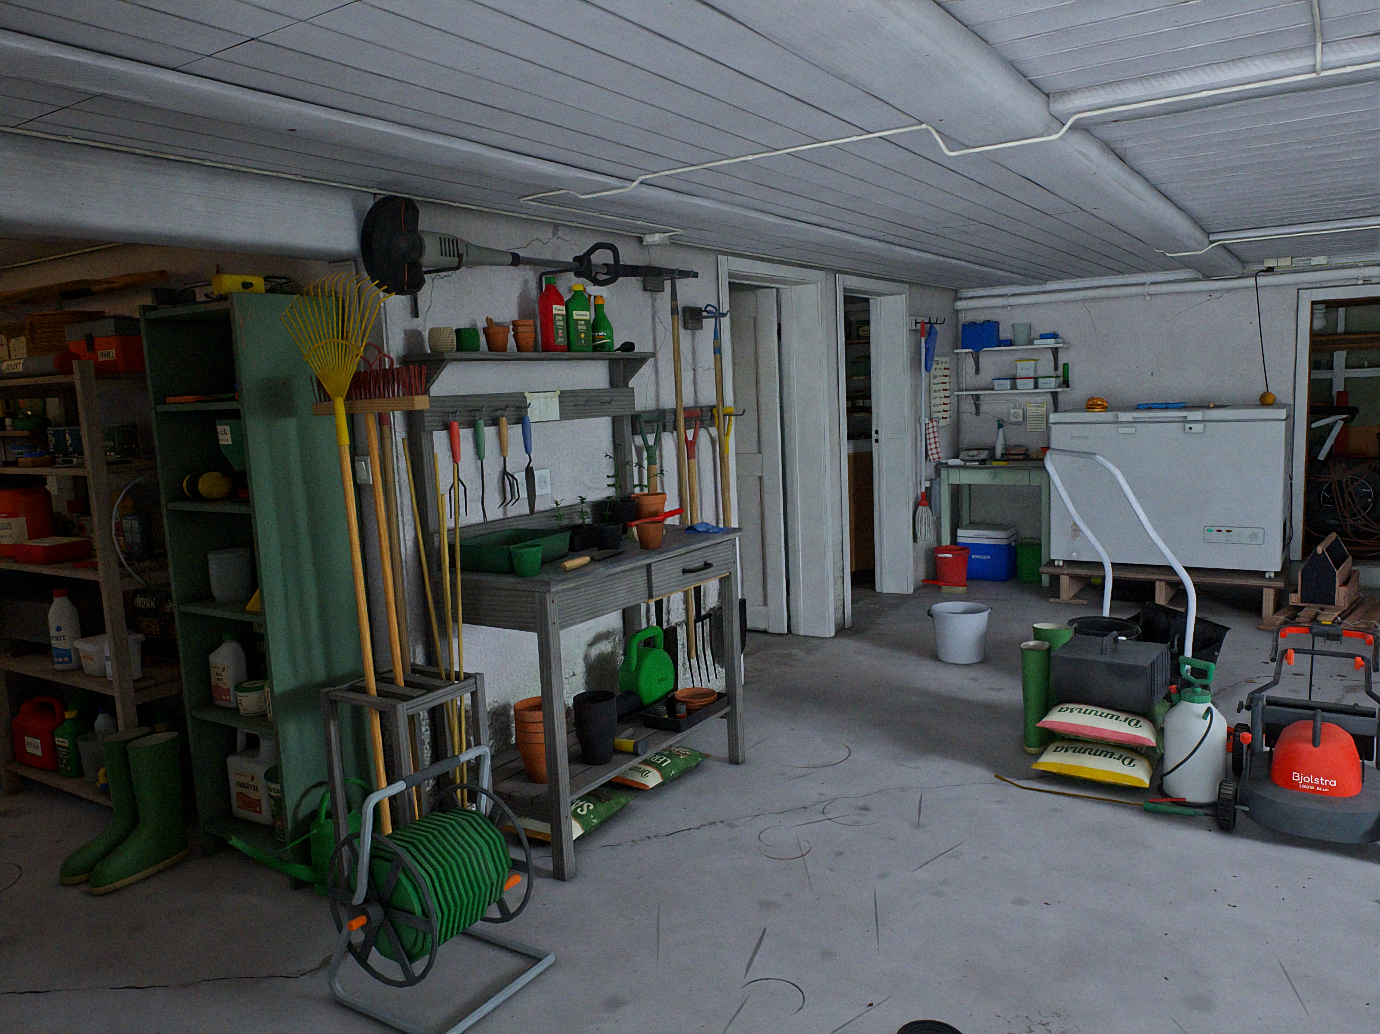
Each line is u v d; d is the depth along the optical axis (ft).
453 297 9.865
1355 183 10.886
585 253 10.816
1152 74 6.432
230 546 10.057
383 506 8.590
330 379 8.245
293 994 7.598
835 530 17.480
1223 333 19.747
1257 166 9.699
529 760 9.523
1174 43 5.831
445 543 8.589
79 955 8.270
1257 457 17.166
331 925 8.569
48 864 9.958
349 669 9.628
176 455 9.560
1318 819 8.994
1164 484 18.010
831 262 16.197
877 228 12.654
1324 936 7.762
